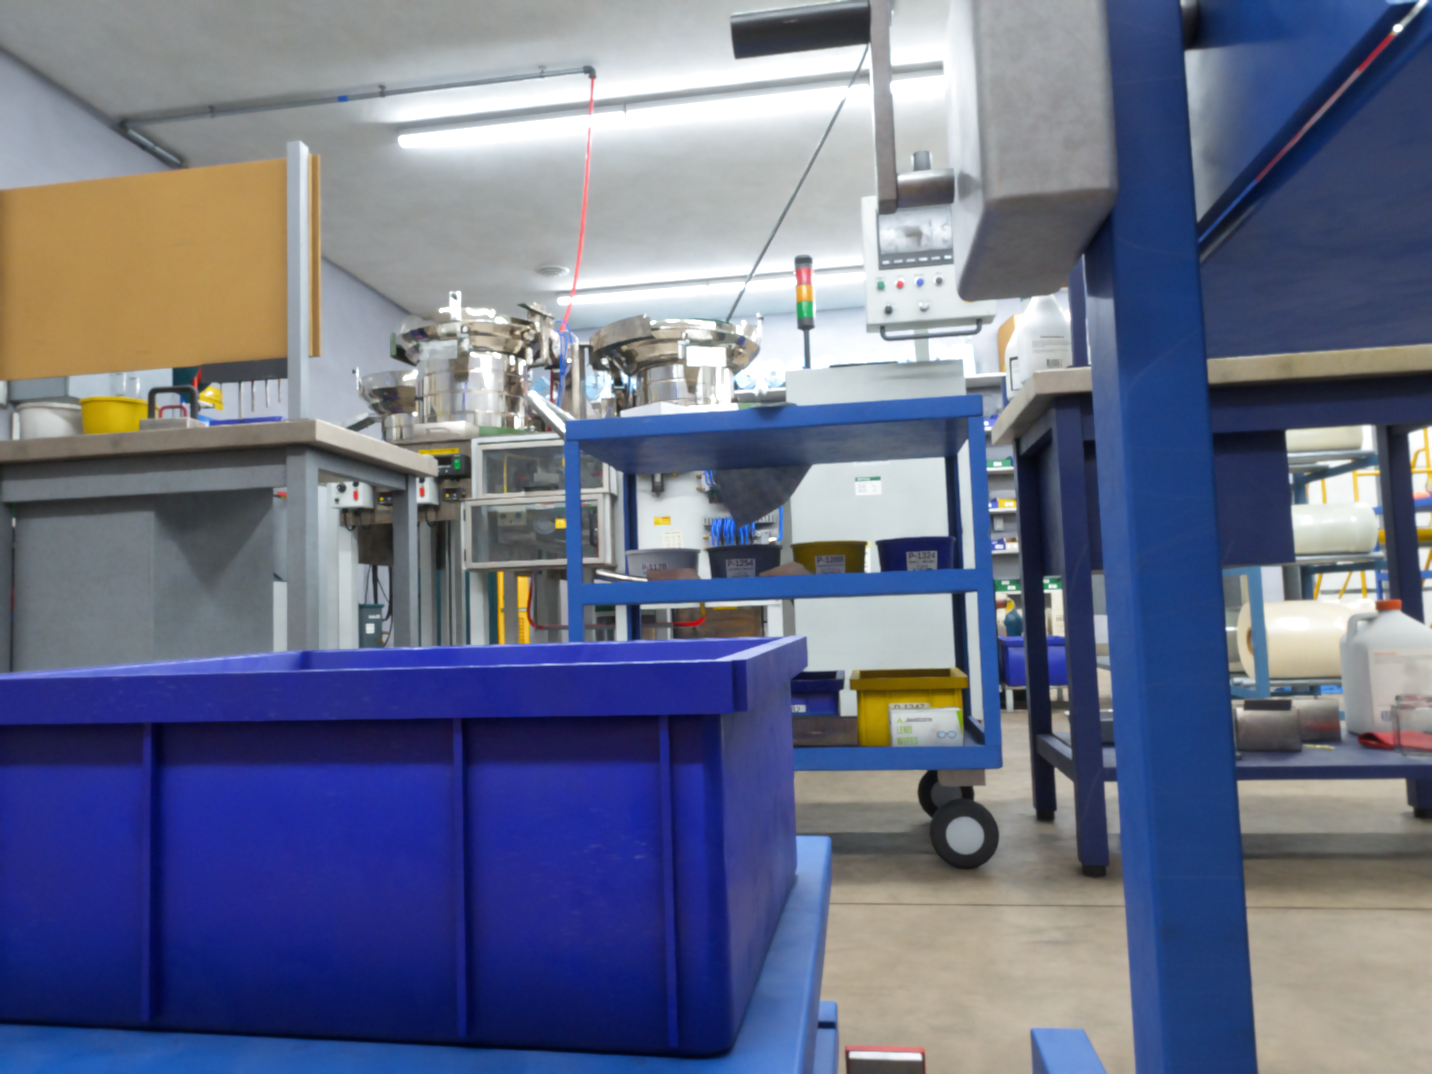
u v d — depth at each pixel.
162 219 2.055
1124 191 0.410
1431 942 1.324
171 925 0.460
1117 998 1.176
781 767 0.626
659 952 0.417
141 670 0.612
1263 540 1.720
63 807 0.475
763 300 8.037
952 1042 1.074
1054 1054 0.680
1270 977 1.223
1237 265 0.459
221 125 4.923
